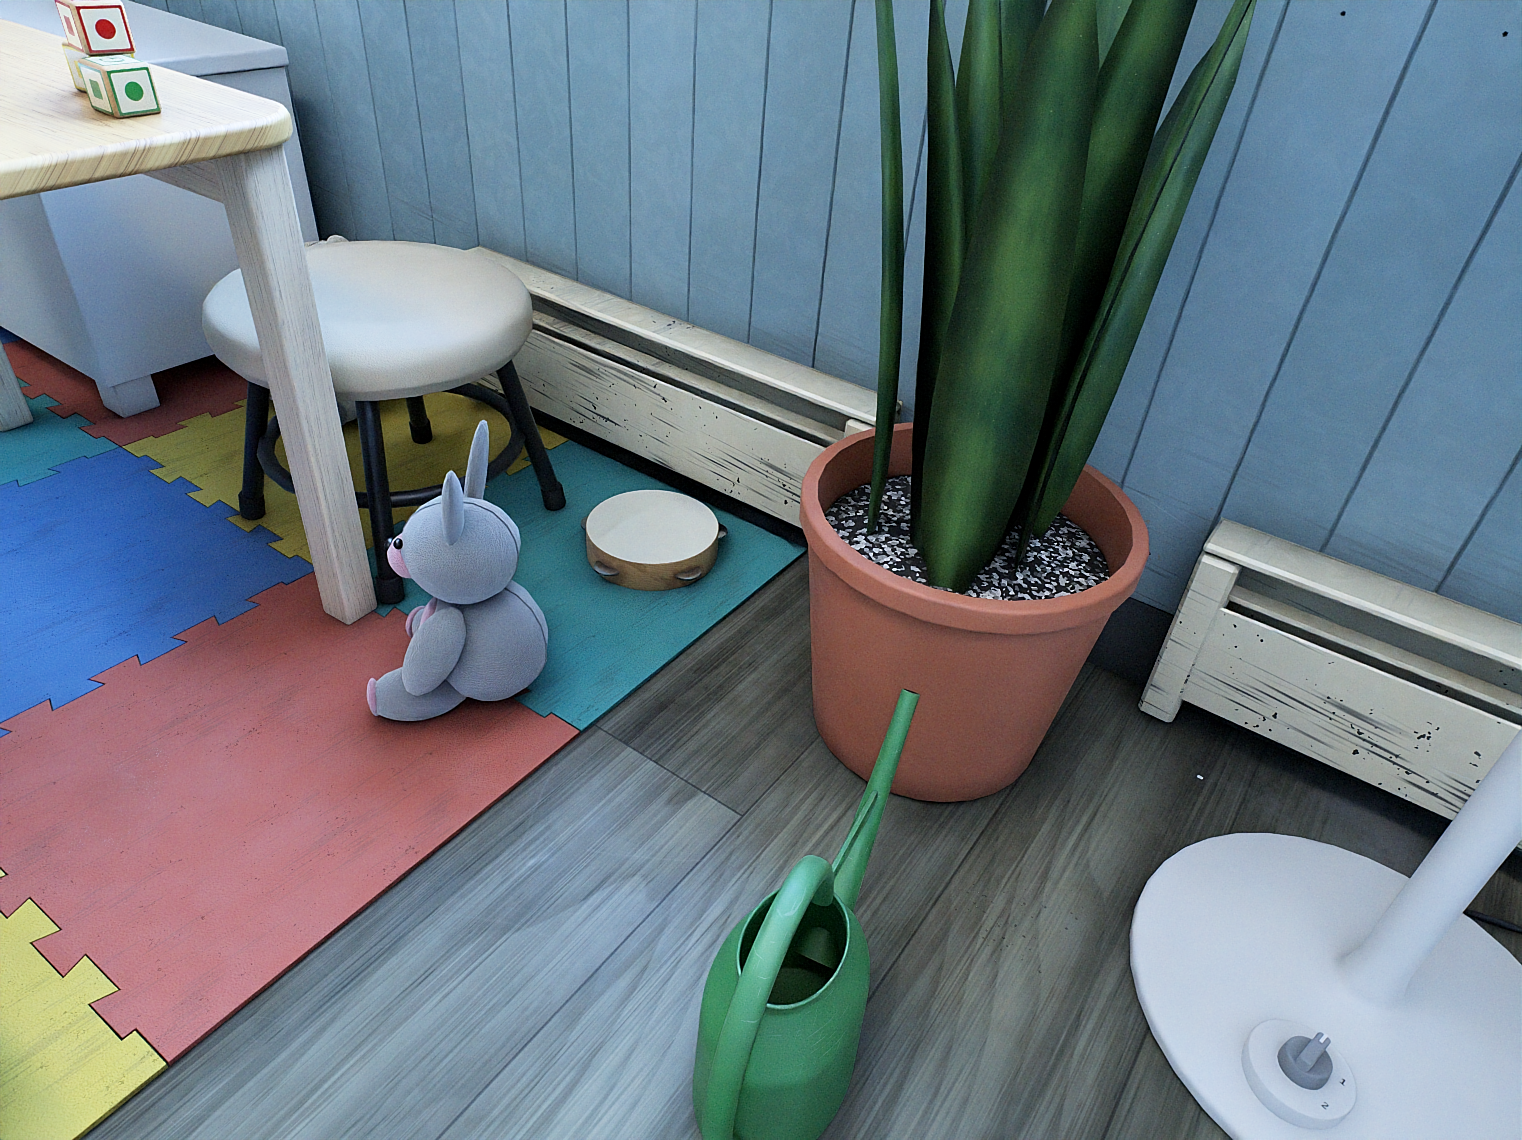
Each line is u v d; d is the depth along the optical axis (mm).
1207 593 926
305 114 1468
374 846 851
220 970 756
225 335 982
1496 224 737
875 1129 702
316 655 1030
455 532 849
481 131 1280
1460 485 825
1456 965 810
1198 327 885
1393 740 891
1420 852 936
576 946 796
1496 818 645
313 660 1024
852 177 1010
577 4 1108
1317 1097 707
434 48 1262
